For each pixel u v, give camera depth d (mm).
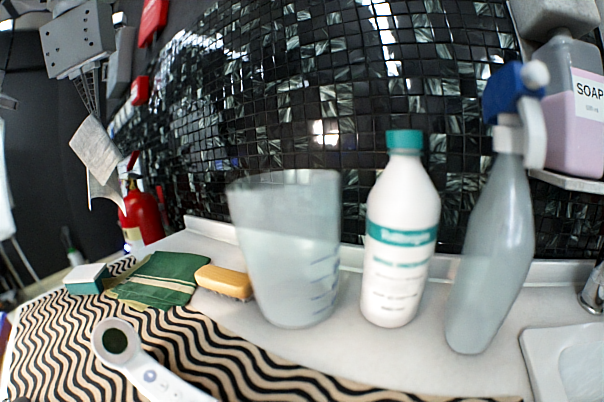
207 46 358
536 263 152
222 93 368
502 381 74
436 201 152
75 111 1287
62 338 117
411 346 155
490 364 97
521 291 158
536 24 64
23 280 832
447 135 209
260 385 135
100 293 228
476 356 113
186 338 183
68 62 124
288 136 324
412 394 104
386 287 175
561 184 89
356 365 149
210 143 419
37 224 1093
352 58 238
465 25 142
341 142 285
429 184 156
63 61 118
